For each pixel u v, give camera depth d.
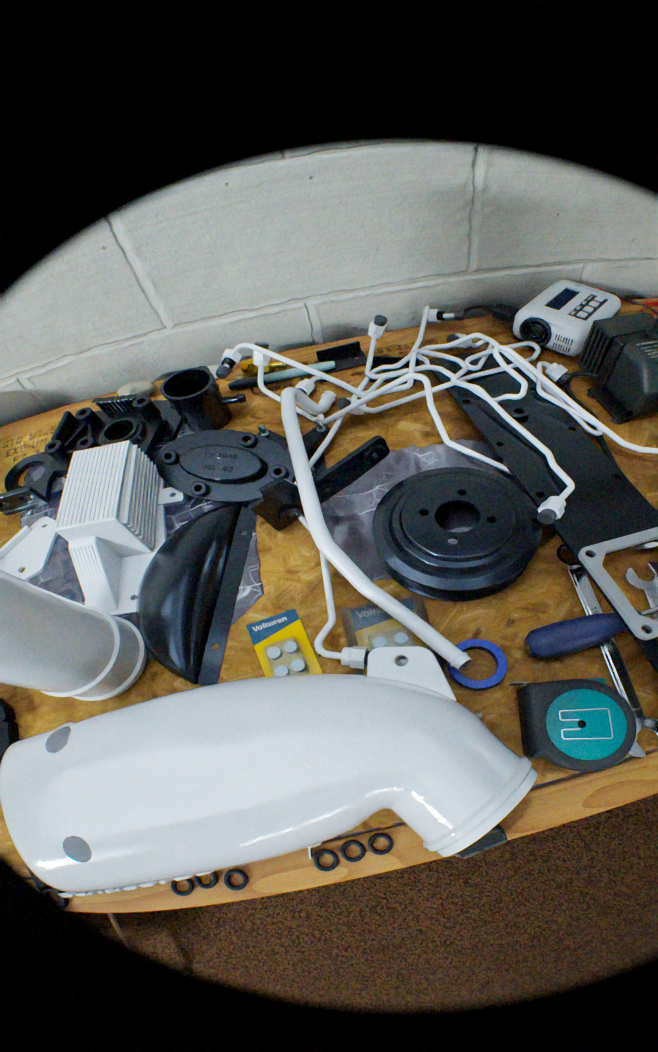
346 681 0.300
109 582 0.416
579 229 0.522
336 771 0.258
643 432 0.505
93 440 0.485
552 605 0.414
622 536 0.403
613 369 0.496
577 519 0.414
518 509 0.405
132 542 0.427
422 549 0.386
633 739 0.325
